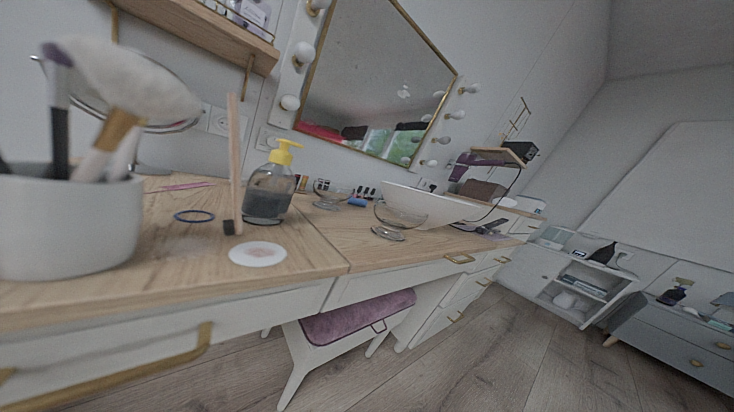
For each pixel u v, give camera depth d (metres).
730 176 1.162
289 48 0.435
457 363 0.817
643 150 1.441
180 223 0.215
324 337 0.402
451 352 0.866
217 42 0.342
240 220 0.210
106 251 0.122
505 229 0.882
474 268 0.609
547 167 1.849
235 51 0.358
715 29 1.084
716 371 0.941
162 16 0.304
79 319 0.109
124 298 0.116
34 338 0.112
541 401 0.746
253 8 0.322
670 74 1.402
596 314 1.316
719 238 1.159
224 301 0.170
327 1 0.376
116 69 0.073
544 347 1.067
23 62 0.299
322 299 0.249
